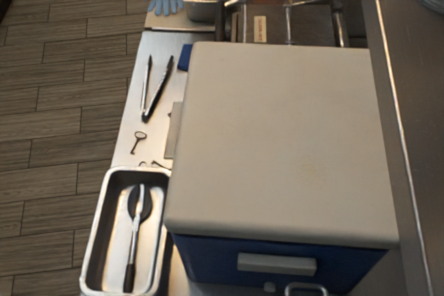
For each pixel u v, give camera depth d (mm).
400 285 1010
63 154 2335
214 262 889
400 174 304
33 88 2593
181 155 823
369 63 937
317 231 737
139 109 1310
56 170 2282
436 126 311
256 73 930
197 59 956
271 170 801
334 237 737
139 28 2849
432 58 346
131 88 1355
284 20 1233
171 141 883
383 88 351
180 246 838
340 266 843
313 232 738
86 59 2710
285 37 1197
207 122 863
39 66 2688
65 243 2063
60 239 2075
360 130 843
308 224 742
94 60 2704
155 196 1149
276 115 868
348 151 818
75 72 2654
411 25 367
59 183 2240
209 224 750
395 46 354
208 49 972
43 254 2037
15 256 2035
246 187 783
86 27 2870
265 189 780
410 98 325
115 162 1211
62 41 2802
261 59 951
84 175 2261
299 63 942
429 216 274
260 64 944
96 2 3001
